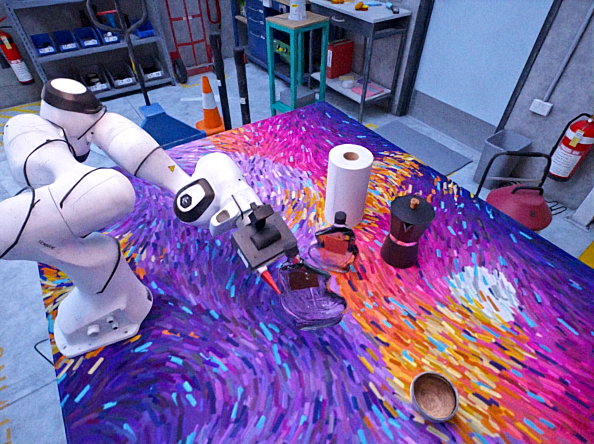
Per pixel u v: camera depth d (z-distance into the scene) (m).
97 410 0.711
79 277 0.705
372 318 0.866
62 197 0.614
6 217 0.578
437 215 1.139
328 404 0.722
